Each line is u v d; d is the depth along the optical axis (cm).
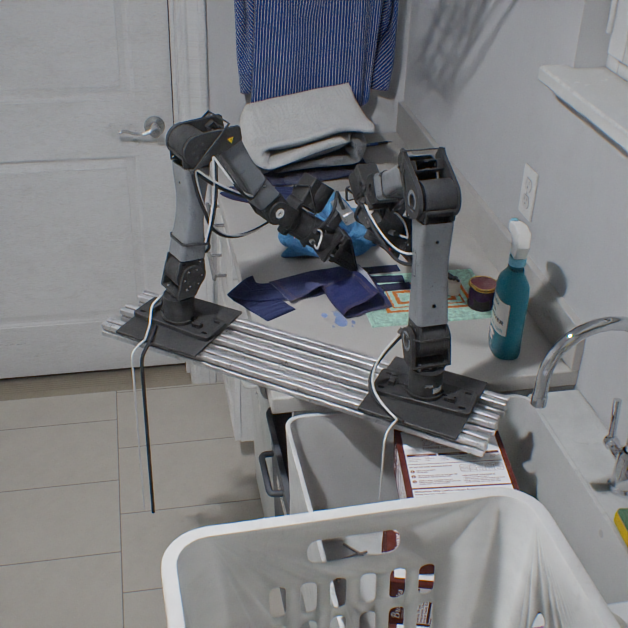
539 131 202.0
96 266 319.8
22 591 256.2
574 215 188.9
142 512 282.9
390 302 211.4
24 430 314.2
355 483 191.6
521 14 206.6
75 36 279.8
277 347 195.2
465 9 239.7
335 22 277.4
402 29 286.9
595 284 182.4
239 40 272.8
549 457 179.8
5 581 259.0
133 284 325.9
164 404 328.1
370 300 211.9
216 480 295.7
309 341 193.1
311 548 161.8
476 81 235.9
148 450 197.4
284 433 241.2
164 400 330.0
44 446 307.5
